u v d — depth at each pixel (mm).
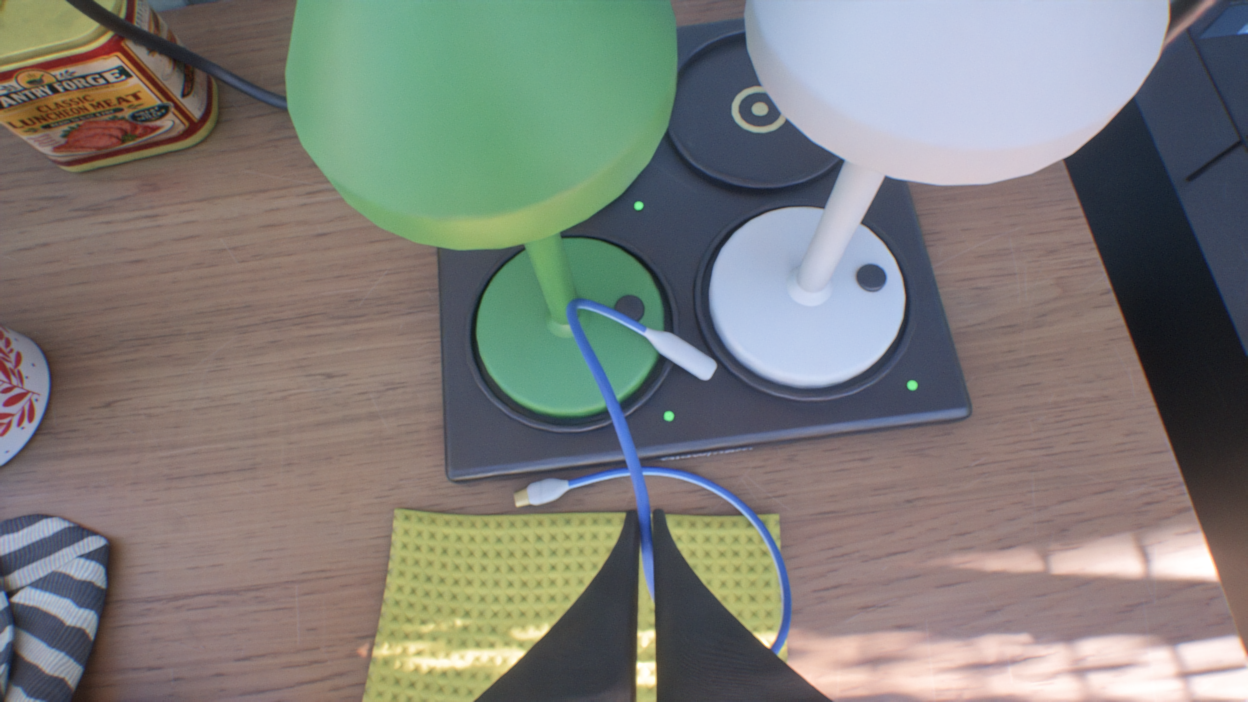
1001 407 302
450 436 302
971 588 280
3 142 392
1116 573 278
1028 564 281
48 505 320
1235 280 374
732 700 108
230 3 413
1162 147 403
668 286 311
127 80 330
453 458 299
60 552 310
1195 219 387
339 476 315
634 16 135
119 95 336
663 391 302
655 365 305
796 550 290
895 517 291
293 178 369
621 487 304
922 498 293
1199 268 384
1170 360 411
